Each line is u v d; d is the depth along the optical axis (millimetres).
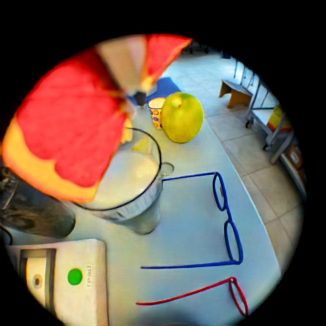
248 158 1282
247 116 1361
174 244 215
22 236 255
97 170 55
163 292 186
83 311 147
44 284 156
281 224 955
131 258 213
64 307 150
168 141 323
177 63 2676
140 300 184
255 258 188
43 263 181
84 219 256
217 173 211
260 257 187
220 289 177
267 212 1018
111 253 221
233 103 1640
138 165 142
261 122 1190
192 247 209
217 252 201
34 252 179
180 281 190
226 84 1549
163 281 192
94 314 146
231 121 1562
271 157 1254
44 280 159
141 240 225
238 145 1374
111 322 173
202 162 282
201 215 231
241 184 247
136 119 381
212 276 186
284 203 1026
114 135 51
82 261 177
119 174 139
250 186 1144
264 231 203
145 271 202
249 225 212
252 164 1245
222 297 171
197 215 232
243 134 1440
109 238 233
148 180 131
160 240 221
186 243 213
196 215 232
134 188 129
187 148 305
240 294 139
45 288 153
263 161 1244
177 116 240
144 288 191
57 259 182
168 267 168
